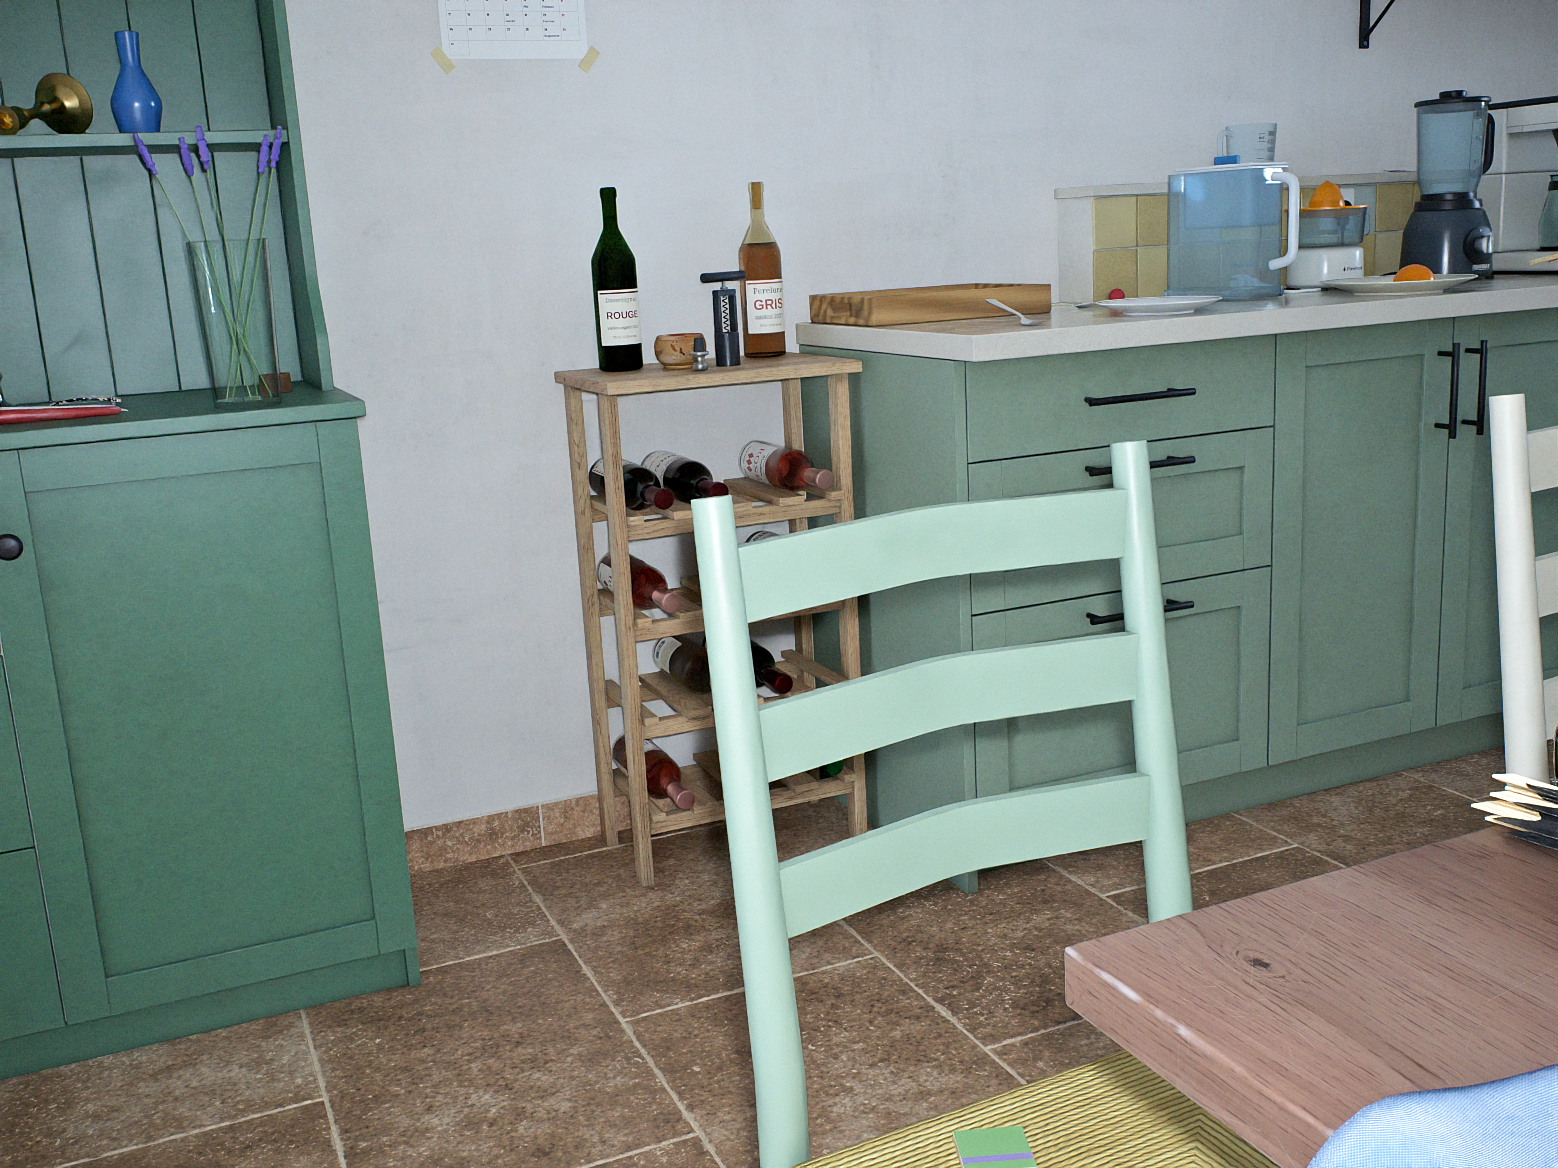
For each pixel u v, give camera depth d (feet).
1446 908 2.292
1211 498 8.335
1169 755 3.821
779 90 8.865
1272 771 9.115
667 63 8.568
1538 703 4.321
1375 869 2.439
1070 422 7.839
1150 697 3.805
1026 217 9.687
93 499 6.417
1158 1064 2.063
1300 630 8.773
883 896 3.564
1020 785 8.166
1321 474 8.622
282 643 6.842
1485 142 9.974
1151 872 3.870
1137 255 9.620
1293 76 10.327
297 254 7.500
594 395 8.749
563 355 8.633
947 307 8.537
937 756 8.229
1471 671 9.405
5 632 6.349
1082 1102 3.557
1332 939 2.218
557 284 8.544
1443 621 9.191
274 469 6.691
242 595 6.734
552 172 8.419
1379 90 10.646
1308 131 10.462
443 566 8.575
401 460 8.372
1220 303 8.803
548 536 8.792
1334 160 10.598
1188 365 8.076
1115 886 8.127
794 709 3.392
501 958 7.681
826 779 8.872
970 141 9.427
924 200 9.373
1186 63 9.961
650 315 8.797
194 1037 7.058
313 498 6.781
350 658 6.952
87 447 6.348
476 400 8.479
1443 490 8.993
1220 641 8.546
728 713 3.297
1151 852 3.861
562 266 8.537
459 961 7.687
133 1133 6.298
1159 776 3.822
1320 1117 1.791
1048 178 9.700
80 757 6.584
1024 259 9.737
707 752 9.313
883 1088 6.331
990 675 3.674
